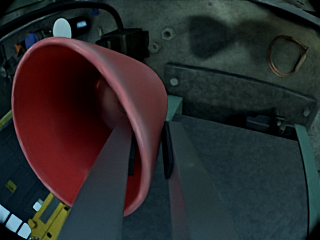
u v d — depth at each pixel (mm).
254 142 353
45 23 527
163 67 489
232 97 436
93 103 166
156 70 503
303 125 379
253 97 409
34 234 2071
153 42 434
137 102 63
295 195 230
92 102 164
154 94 94
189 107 509
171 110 447
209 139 369
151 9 390
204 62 434
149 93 84
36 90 98
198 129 395
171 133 79
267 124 385
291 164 290
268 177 277
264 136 365
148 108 74
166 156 70
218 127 397
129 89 61
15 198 2987
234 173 295
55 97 120
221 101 457
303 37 269
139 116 61
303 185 242
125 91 58
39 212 2513
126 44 382
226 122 473
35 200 3756
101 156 55
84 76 138
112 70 58
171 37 408
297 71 330
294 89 361
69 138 135
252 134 373
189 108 512
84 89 150
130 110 58
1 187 2550
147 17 409
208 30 376
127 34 373
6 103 2796
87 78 144
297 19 251
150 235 214
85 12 450
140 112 62
